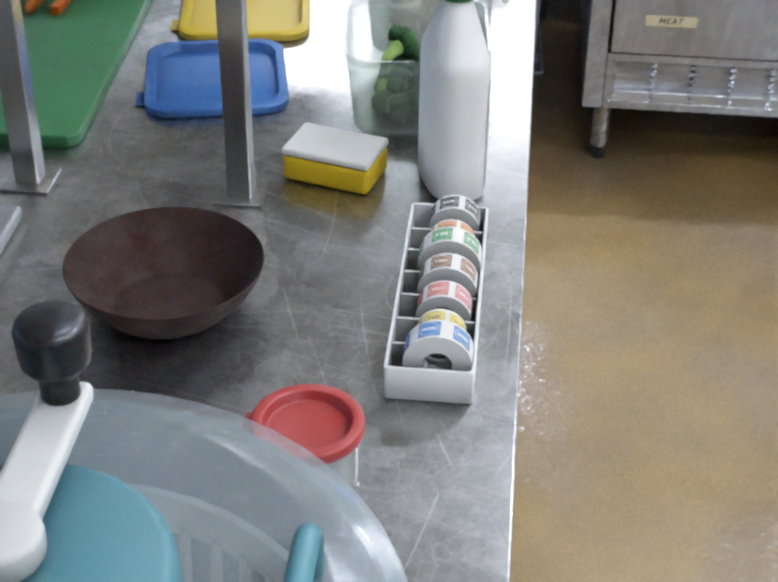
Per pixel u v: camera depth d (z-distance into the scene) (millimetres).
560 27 3919
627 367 2708
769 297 2898
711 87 3193
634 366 2711
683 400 2631
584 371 2697
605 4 3086
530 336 2783
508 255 1392
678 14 3061
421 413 1199
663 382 2673
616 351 2748
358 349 1268
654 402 2625
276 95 1632
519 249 1401
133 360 1252
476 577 1049
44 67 1673
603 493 2429
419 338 1188
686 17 3062
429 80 1414
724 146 3396
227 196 1469
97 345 1269
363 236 1416
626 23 3084
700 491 2435
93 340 1275
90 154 1541
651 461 2495
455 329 1196
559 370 2698
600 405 2617
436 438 1173
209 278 1349
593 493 2428
